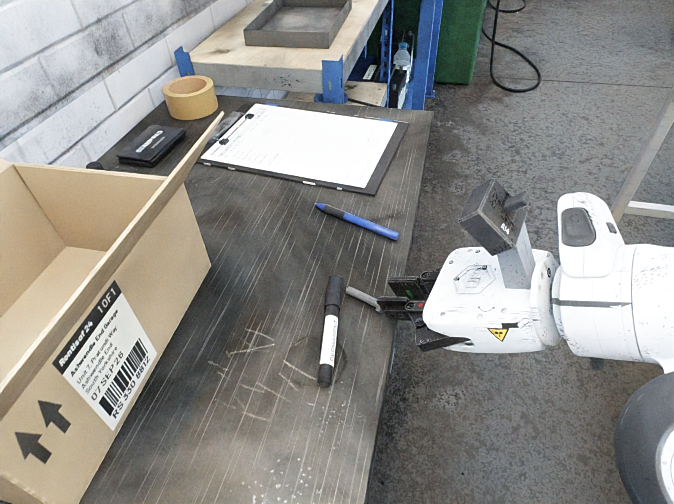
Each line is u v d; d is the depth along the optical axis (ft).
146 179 1.598
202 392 1.477
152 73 3.098
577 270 1.073
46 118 2.319
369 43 8.859
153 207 1.129
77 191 1.722
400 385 4.299
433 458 3.798
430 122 2.721
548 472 3.680
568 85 8.821
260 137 2.641
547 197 6.296
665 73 9.034
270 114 2.847
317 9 3.897
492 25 11.499
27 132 2.223
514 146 7.292
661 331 0.960
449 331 1.286
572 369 4.347
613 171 6.680
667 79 8.834
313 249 1.952
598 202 1.146
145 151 2.510
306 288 1.789
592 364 1.148
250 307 1.730
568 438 3.872
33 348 0.751
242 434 1.369
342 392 1.457
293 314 1.697
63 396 1.138
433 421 4.030
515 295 1.201
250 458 1.316
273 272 1.861
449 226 5.936
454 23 8.233
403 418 4.062
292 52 3.211
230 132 2.699
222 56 3.210
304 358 1.555
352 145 2.533
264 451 1.330
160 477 1.288
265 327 1.658
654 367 4.327
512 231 1.084
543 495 3.558
